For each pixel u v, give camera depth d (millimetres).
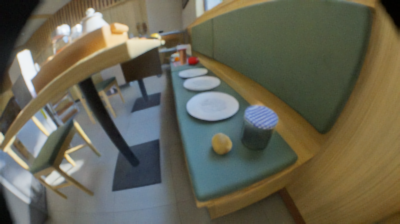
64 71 93
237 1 451
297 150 377
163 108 1323
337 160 262
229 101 480
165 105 1369
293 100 338
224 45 673
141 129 1077
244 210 571
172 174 746
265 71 425
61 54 73
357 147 187
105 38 102
